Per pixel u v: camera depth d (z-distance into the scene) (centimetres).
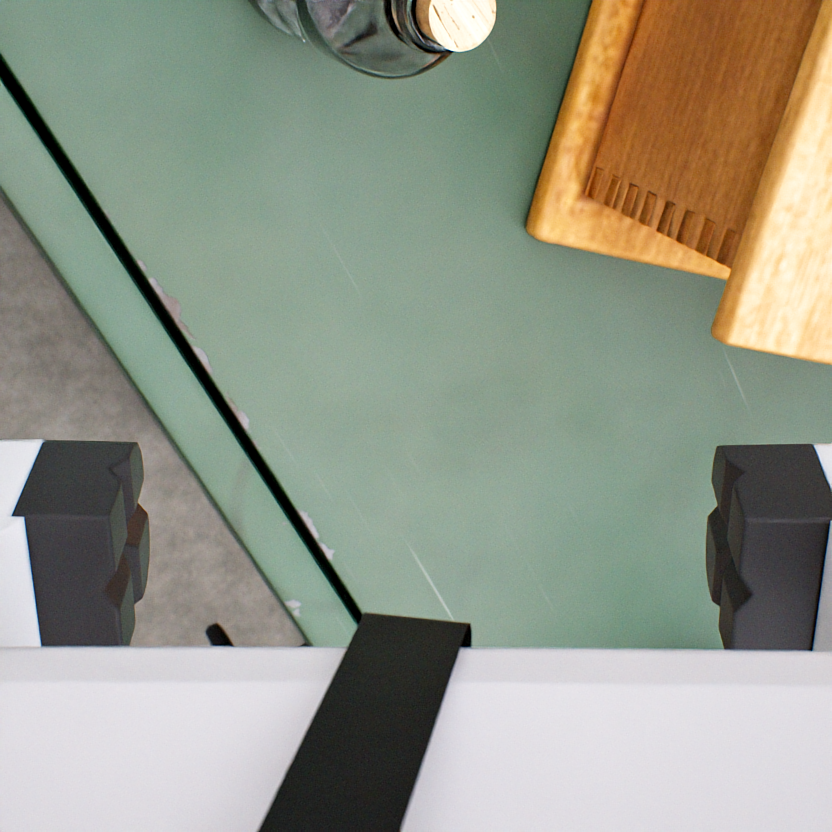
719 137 41.0
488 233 46.9
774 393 53.2
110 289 43.2
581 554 52.3
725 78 41.1
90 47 40.6
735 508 16.0
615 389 50.6
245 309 44.7
